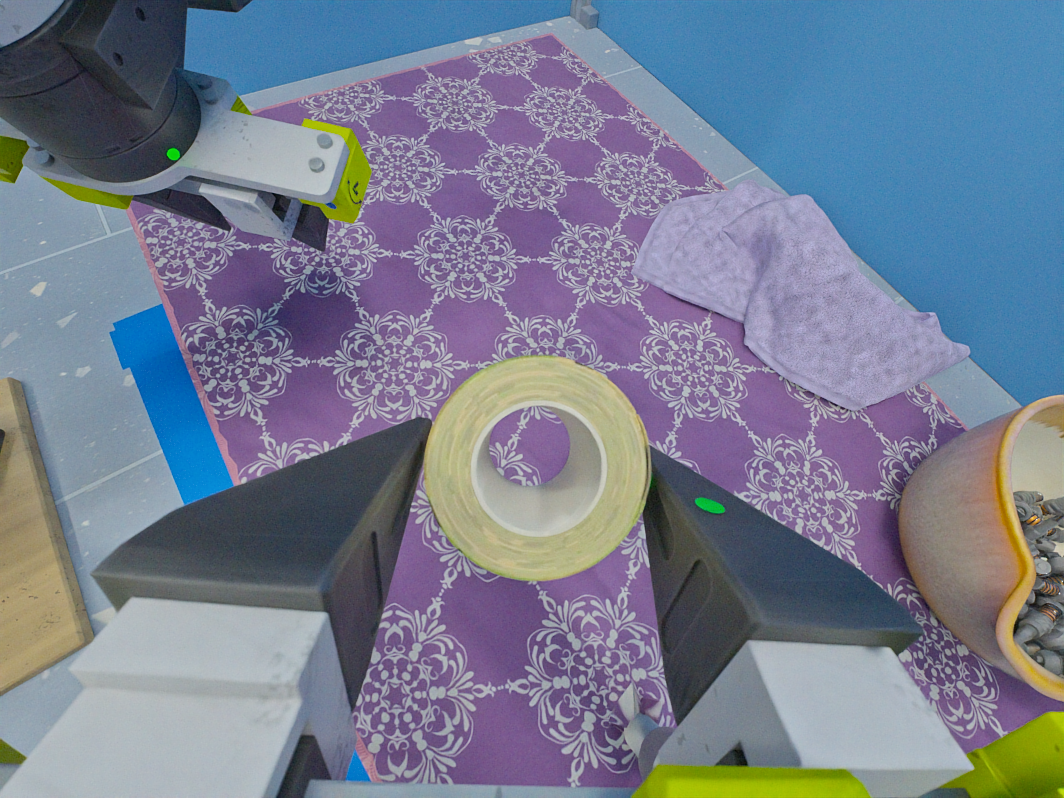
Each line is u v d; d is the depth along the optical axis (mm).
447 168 411
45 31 104
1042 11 261
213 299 324
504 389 88
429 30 473
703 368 352
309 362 313
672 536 83
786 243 333
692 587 73
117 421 280
